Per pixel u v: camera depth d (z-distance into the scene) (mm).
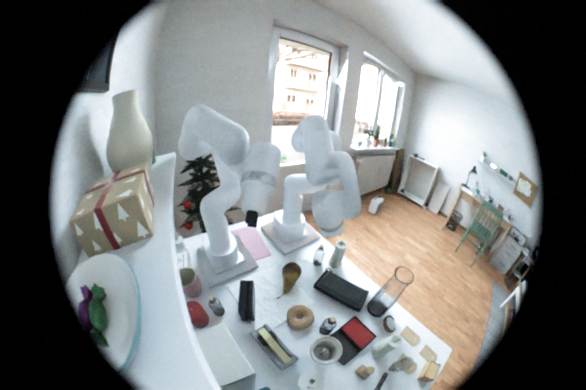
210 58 821
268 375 304
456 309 992
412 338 377
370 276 1480
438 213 2612
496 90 790
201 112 349
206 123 347
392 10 662
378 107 2183
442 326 890
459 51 708
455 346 654
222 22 681
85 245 91
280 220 770
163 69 671
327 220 418
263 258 687
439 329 874
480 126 1510
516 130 838
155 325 83
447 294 1179
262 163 343
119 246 132
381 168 2559
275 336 380
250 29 821
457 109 1789
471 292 1104
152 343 68
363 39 1322
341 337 419
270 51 1086
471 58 657
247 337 402
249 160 349
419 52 1291
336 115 1792
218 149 368
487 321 681
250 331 421
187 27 570
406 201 2881
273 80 1256
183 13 467
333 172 409
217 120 351
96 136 165
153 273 124
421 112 2425
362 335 411
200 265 606
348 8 862
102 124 183
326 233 494
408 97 2363
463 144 1917
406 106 2444
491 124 1296
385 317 460
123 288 87
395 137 2622
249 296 455
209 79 909
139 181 158
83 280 60
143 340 66
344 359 352
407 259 1661
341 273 649
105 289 78
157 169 340
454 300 1092
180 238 625
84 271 66
